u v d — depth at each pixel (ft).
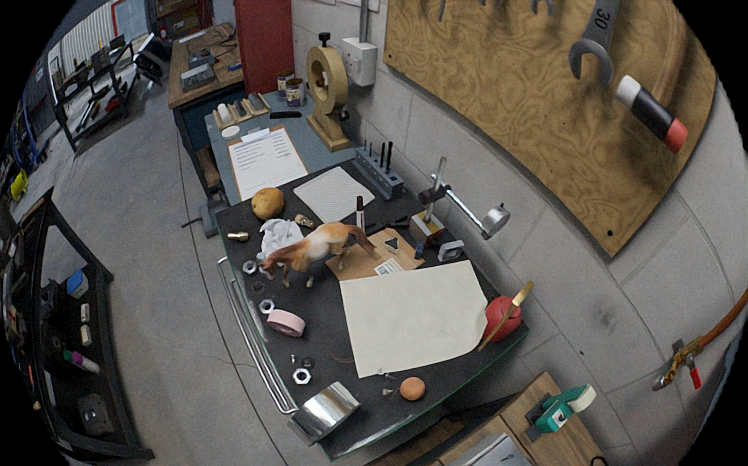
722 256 0.562
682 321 0.851
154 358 4.317
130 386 3.854
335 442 1.506
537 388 1.859
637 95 0.663
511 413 1.757
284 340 1.873
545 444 1.577
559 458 1.483
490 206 2.036
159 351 4.421
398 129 2.621
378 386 1.739
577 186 1.283
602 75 0.789
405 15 1.732
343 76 2.549
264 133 3.351
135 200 6.537
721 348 0.510
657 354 1.030
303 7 3.042
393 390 1.727
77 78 6.226
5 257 1.691
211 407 4.009
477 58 1.463
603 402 1.493
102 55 6.546
